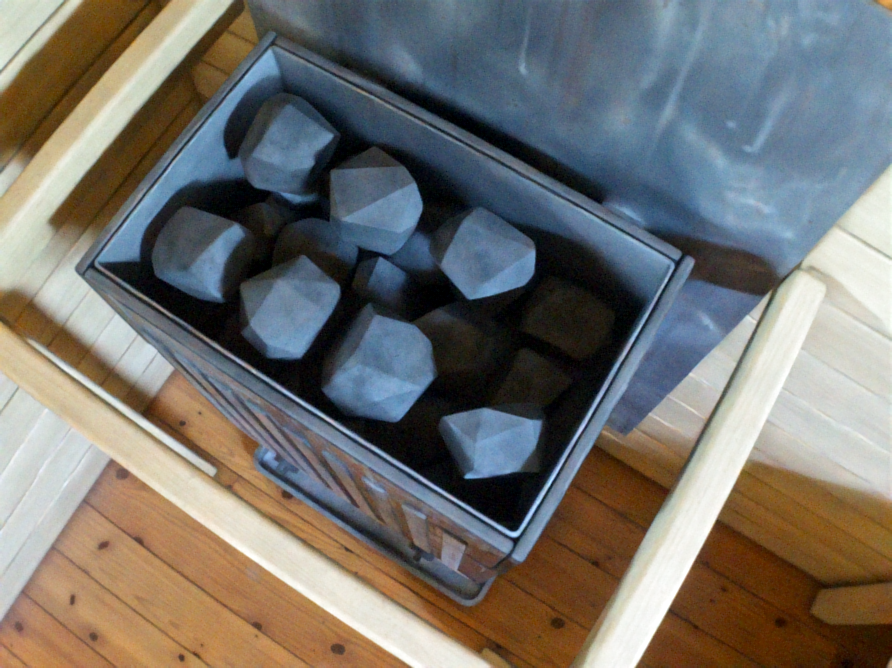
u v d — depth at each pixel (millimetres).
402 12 633
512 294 692
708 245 668
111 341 1183
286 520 1345
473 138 645
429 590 1309
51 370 591
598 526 1337
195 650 1281
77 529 1341
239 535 554
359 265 700
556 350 683
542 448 588
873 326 633
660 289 606
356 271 696
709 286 722
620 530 1334
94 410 581
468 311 687
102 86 667
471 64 643
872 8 385
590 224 634
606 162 654
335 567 548
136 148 992
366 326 600
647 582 541
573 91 599
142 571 1320
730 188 587
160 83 706
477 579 946
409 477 566
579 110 615
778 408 861
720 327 773
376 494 681
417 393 609
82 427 578
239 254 640
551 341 678
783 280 659
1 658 1272
